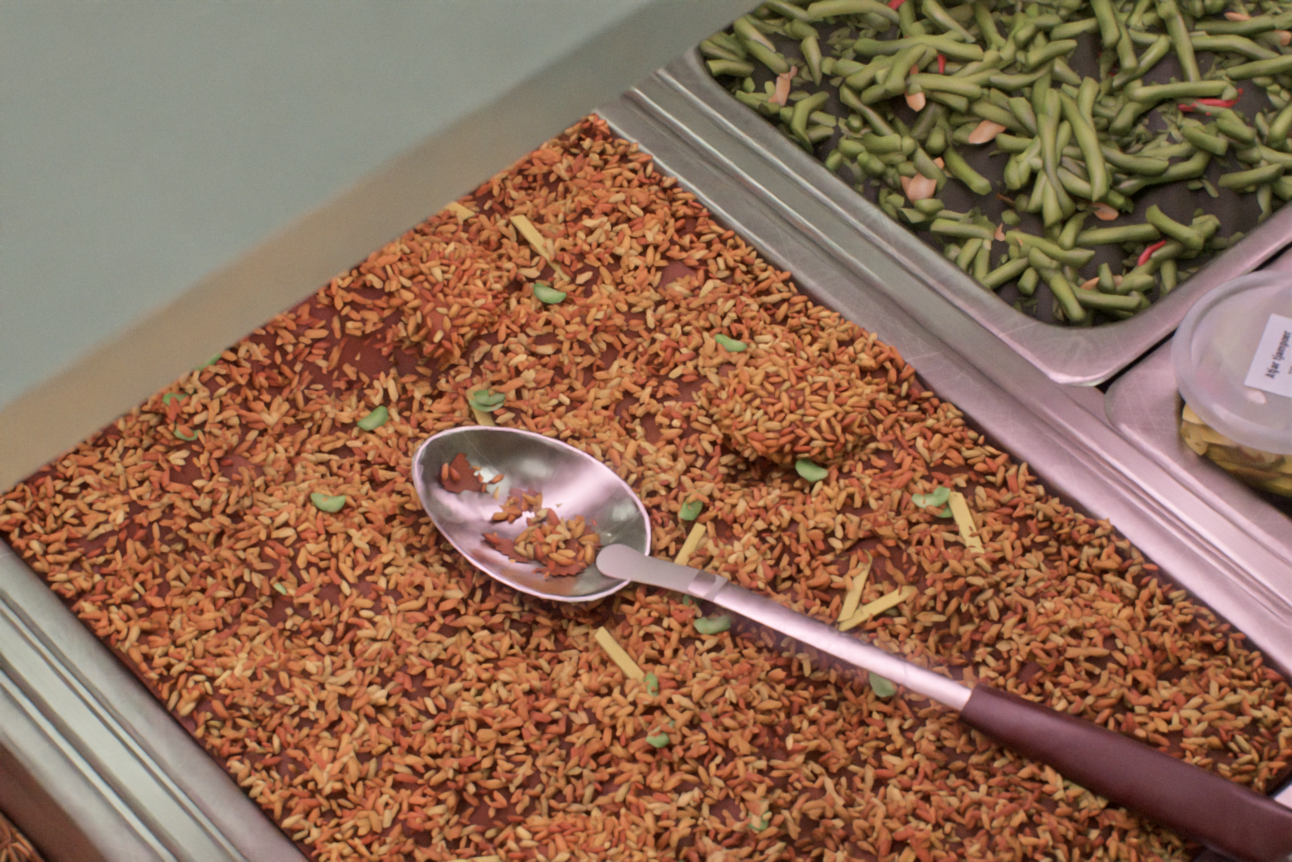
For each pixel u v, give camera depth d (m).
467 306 1.156
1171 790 1.013
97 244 0.587
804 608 1.076
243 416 1.131
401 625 1.073
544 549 1.098
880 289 1.173
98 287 0.580
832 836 1.020
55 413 0.573
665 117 1.234
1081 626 1.064
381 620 1.074
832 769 1.044
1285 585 1.076
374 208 0.603
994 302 1.168
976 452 1.120
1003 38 1.249
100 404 0.581
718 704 1.035
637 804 1.017
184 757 1.052
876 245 1.192
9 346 0.571
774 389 1.120
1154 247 1.190
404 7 0.625
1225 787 1.014
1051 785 1.020
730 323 1.159
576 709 1.040
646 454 1.125
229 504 1.115
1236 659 1.063
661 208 1.197
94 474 1.131
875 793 1.044
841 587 1.082
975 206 1.204
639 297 1.172
